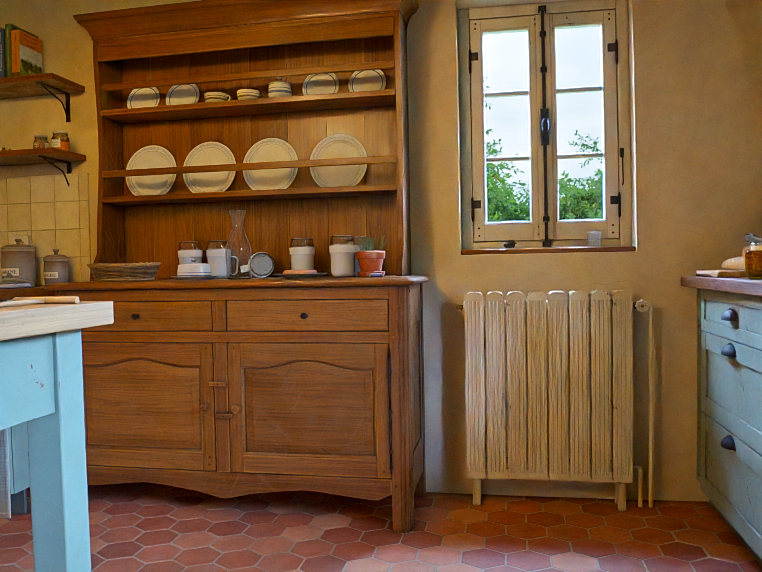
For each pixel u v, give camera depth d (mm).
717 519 2475
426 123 2826
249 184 2920
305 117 2902
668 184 2656
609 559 2167
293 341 2487
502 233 2873
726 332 2203
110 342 2626
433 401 2856
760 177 2592
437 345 2845
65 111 3104
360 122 2859
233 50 2953
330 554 2262
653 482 2700
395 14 2631
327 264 2904
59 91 3065
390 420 2418
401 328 2411
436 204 2828
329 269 2903
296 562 2201
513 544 2308
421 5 2814
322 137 2891
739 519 2080
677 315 2665
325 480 2480
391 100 2749
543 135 2799
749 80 2588
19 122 3181
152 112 2859
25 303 1224
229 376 2537
